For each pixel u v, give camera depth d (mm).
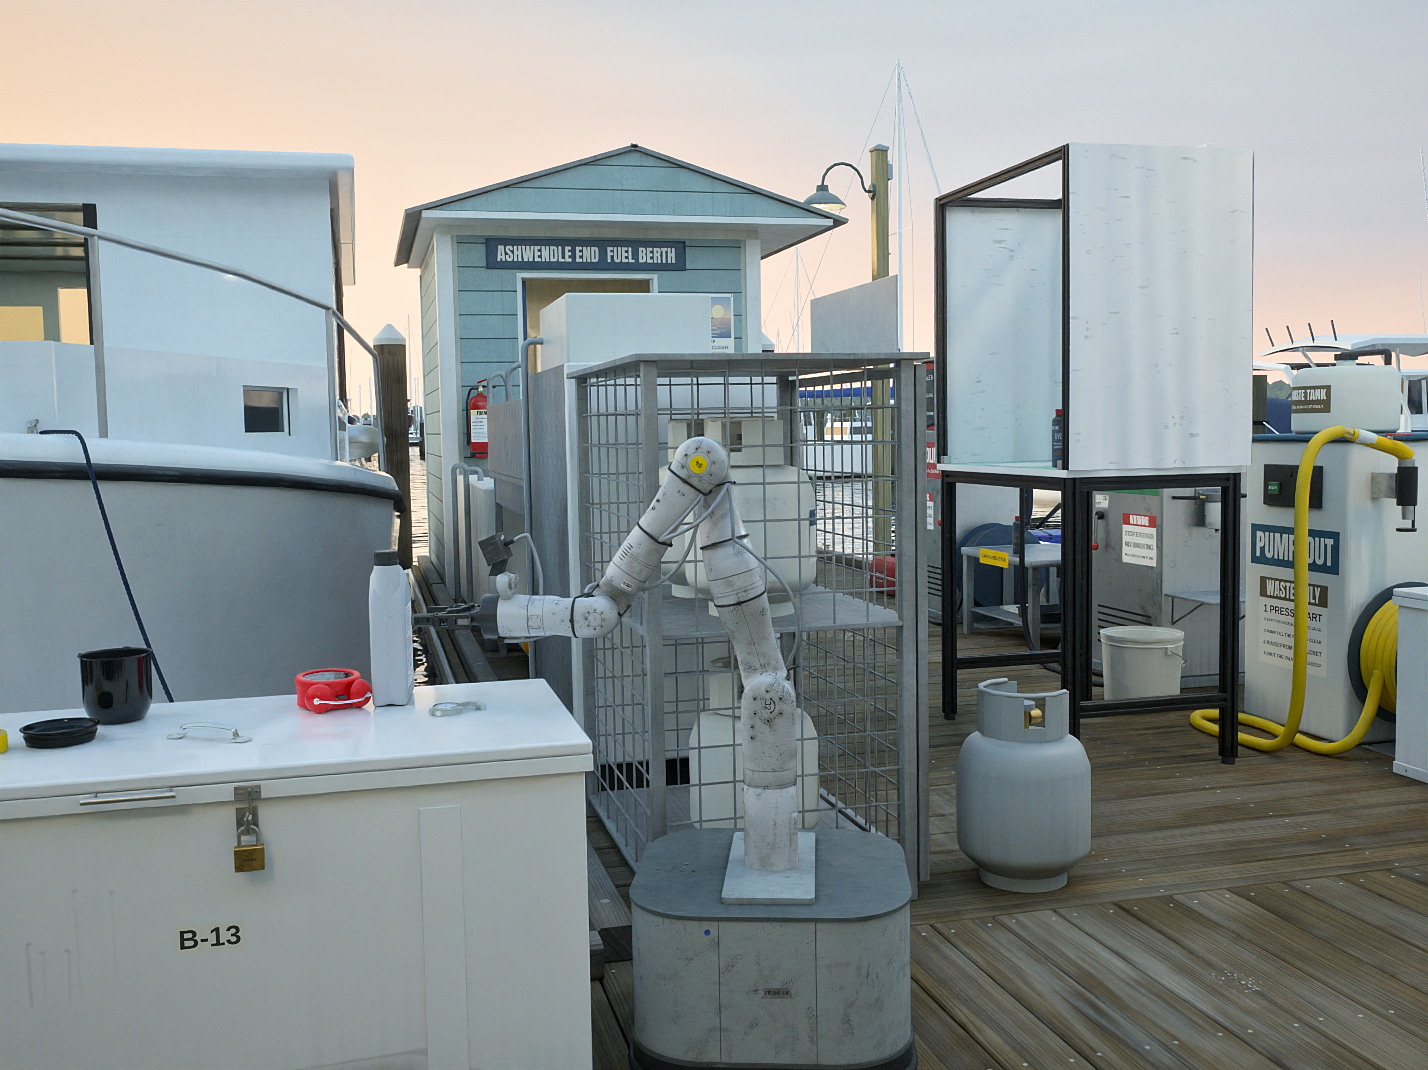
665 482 2245
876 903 2142
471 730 2080
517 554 6424
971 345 4799
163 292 4636
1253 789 3838
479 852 1980
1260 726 4545
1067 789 2975
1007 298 4813
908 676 2957
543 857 2004
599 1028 2385
